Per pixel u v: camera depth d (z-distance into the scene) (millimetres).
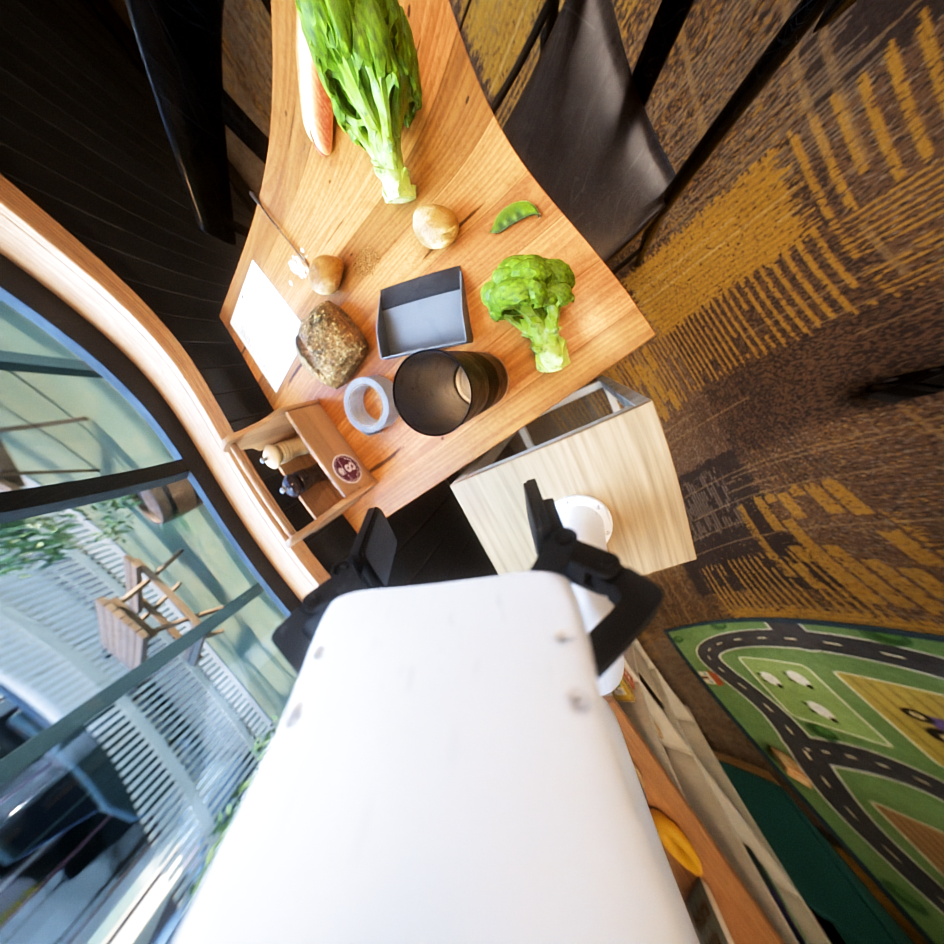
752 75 370
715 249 798
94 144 849
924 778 1115
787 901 1070
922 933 1314
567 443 464
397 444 616
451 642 80
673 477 411
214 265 894
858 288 755
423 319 508
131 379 649
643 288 904
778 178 742
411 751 55
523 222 396
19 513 481
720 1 729
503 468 518
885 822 1215
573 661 67
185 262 813
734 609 1121
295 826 54
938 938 1298
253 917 50
